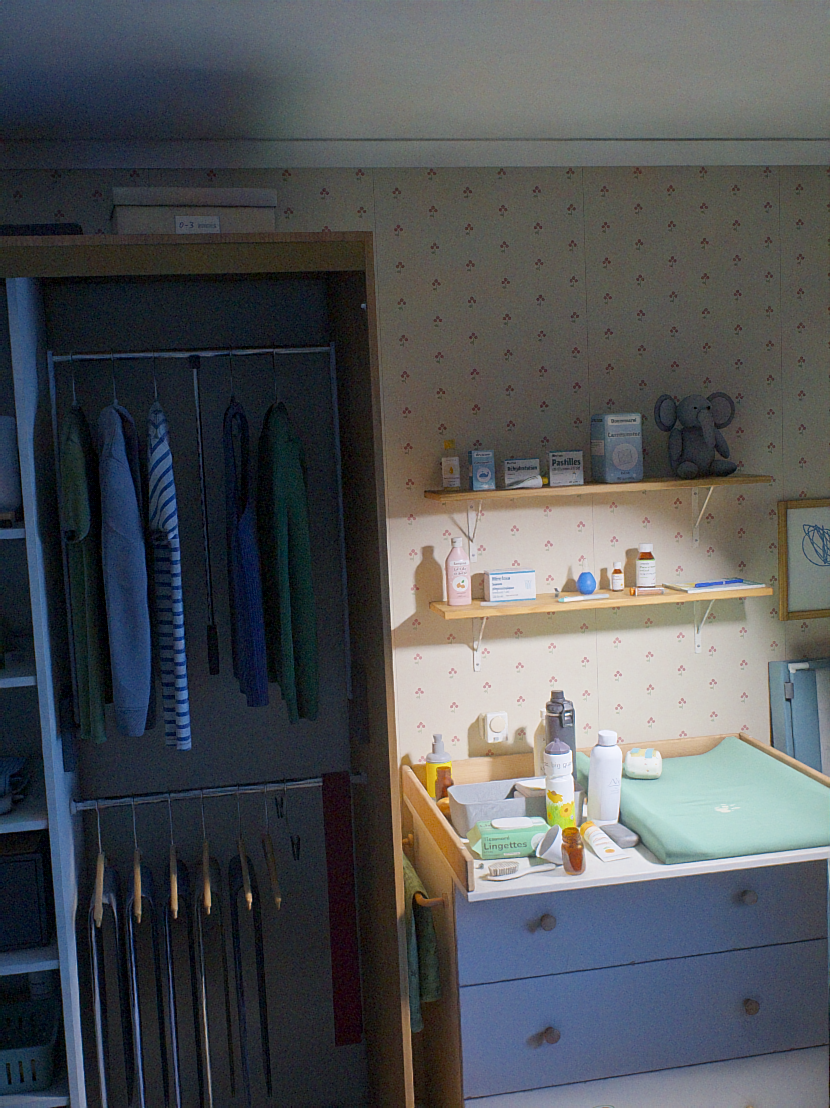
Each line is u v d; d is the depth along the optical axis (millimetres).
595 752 2727
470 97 2564
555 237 3059
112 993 3007
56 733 2508
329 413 2974
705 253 3139
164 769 2979
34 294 2634
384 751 2516
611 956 2749
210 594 2664
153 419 2513
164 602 2530
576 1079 2761
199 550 2945
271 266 2329
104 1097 2619
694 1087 2820
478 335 3045
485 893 2431
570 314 3085
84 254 2262
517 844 2595
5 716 2895
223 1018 3067
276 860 3055
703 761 3151
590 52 2282
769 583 3261
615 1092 2783
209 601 2665
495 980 2700
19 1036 2693
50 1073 2523
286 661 2508
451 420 3052
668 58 2344
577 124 2845
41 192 2816
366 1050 3144
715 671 3255
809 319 3211
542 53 2275
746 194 3145
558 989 2731
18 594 2874
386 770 2506
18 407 2340
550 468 3004
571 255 3071
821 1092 2886
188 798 2720
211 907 3034
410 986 2732
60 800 2501
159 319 2876
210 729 2992
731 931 2801
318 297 2942
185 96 2458
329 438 2980
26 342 2430
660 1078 2801
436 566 3081
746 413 3202
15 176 2802
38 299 2710
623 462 2998
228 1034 2720
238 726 3004
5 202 2803
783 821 2670
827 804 2688
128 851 2981
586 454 3128
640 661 3211
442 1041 2909
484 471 2982
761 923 2813
